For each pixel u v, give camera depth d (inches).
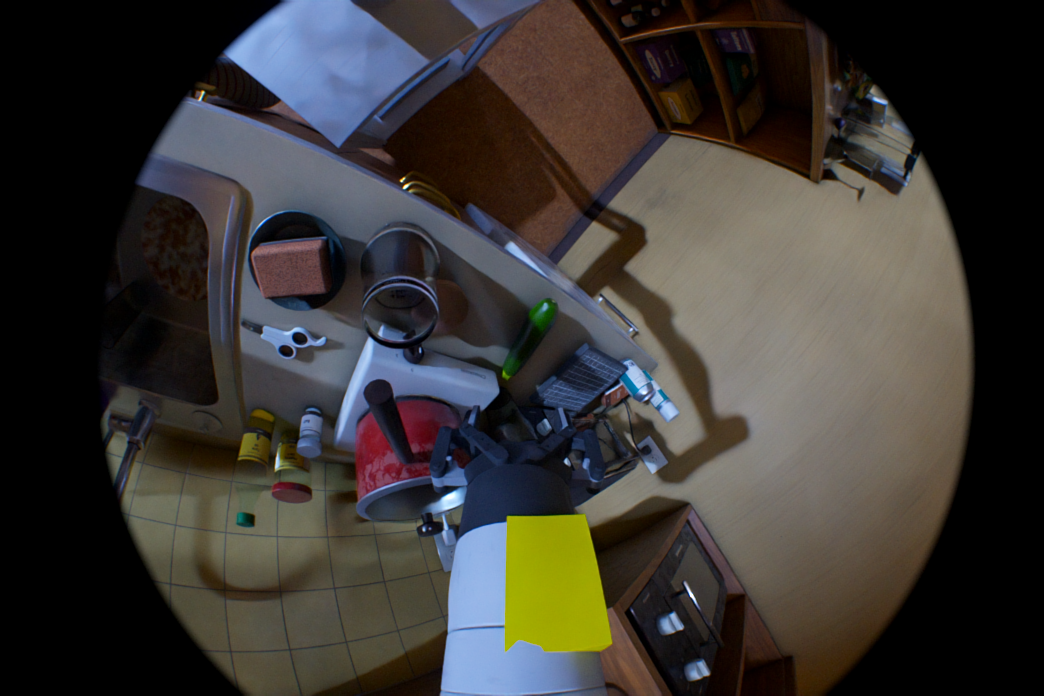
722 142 28.62
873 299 13.71
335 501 16.53
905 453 8.84
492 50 21.07
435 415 13.91
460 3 5.75
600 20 19.10
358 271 10.07
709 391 27.71
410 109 21.29
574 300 17.96
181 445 8.04
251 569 7.85
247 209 5.41
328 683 5.66
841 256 16.75
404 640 11.48
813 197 18.99
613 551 25.52
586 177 43.37
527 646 2.29
